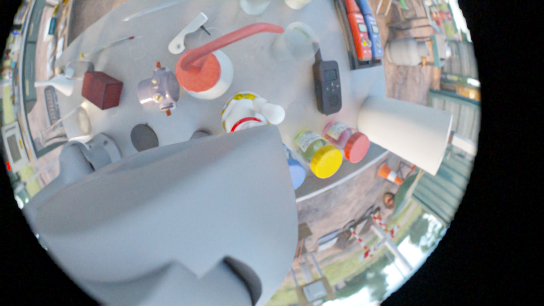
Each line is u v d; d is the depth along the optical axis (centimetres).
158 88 18.5
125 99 23.6
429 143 8.5
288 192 5.7
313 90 25.8
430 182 93.9
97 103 18.3
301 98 25.9
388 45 98.9
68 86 20.0
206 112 25.2
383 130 19.9
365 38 21.3
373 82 26.6
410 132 13.2
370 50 21.9
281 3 22.5
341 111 27.1
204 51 6.6
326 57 24.8
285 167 6.5
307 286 89.3
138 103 24.0
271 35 23.6
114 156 23.7
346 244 155.3
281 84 25.2
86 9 74.5
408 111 14.7
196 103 24.8
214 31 22.8
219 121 25.6
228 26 22.8
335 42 24.4
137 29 21.4
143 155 6.4
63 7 49.9
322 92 22.6
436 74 126.1
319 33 23.9
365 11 20.7
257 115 17.4
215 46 6.6
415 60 67.2
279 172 5.1
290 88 25.4
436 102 103.8
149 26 21.6
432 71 121.6
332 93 22.7
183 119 25.1
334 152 18.5
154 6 20.9
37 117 82.4
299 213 131.7
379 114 21.5
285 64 24.6
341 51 24.8
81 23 77.0
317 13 23.1
